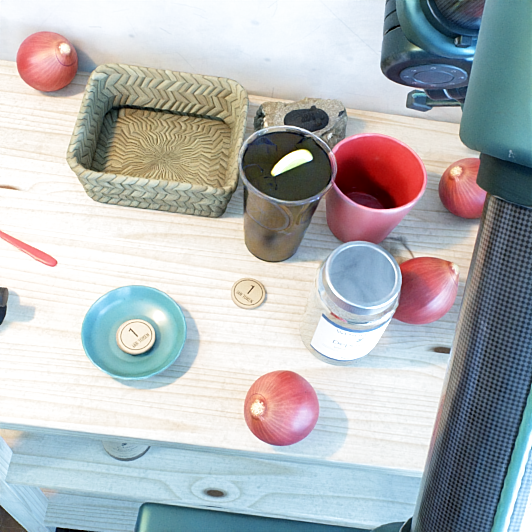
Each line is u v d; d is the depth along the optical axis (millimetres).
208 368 718
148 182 743
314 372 727
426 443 701
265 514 1298
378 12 794
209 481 1004
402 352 749
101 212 800
